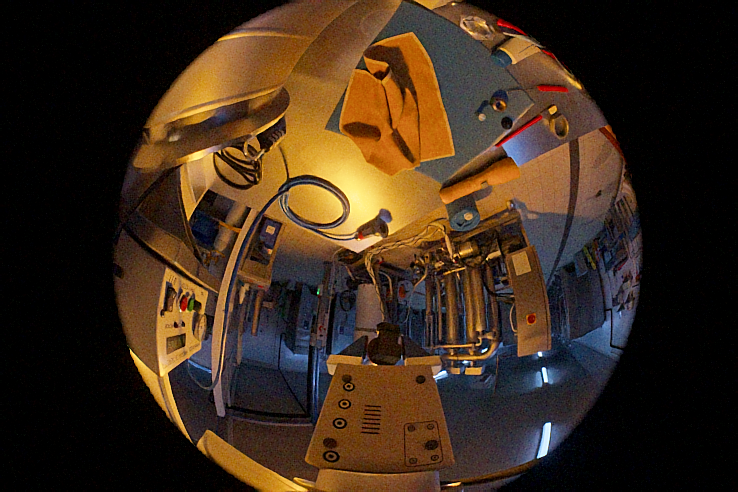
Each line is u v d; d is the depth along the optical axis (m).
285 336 4.358
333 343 4.212
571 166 0.604
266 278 1.275
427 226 1.757
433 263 1.956
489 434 0.912
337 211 0.392
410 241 2.112
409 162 0.240
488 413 1.558
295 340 3.559
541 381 1.704
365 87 0.144
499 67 0.068
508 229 1.661
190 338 0.125
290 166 0.268
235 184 0.288
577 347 1.940
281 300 4.399
